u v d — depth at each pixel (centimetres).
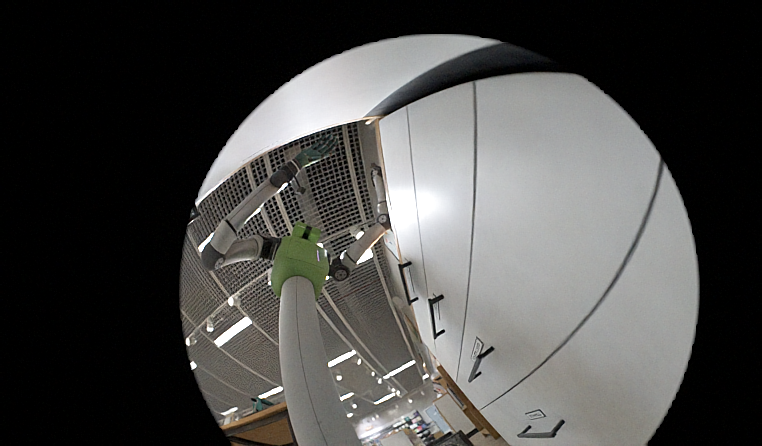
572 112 6.0
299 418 22.8
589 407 16.1
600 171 7.5
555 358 20.4
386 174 40.8
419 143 23.5
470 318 38.0
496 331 31.3
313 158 40.1
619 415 11.0
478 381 52.5
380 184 85.4
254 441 62.1
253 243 42.9
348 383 570.9
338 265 82.6
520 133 11.1
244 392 273.4
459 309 40.7
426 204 31.8
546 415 26.5
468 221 24.6
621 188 6.8
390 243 280.9
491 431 119.5
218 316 167.5
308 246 69.9
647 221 6.0
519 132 11.1
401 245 56.2
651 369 7.5
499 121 11.7
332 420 26.3
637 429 7.6
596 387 14.7
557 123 7.8
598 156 6.9
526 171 13.3
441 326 58.4
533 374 26.2
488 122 12.7
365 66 5.8
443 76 10.7
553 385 22.4
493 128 12.8
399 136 26.7
